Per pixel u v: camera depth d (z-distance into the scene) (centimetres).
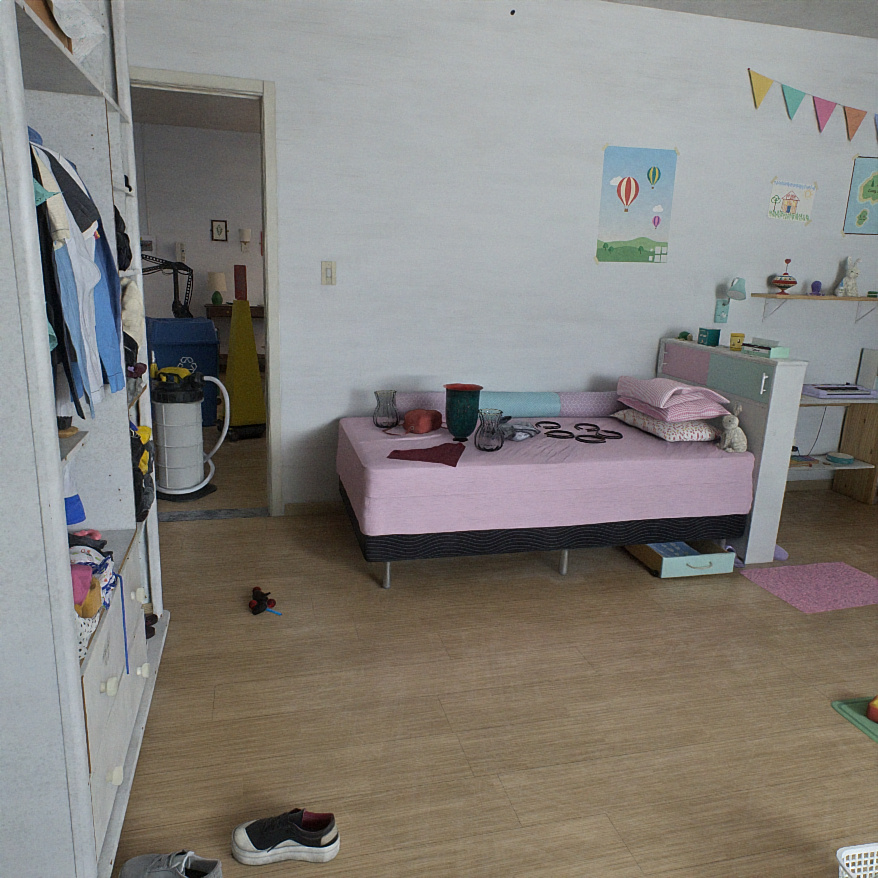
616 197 384.0
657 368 416.9
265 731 208.9
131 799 181.4
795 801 190.4
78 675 137.7
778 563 346.2
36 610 130.9
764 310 424.6
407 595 296.8
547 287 387.3
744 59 383.1
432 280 370.4
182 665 240.4
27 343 119.5
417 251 364.7
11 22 108.9
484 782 192.0
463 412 321.9
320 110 336.8
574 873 164.8
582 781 194.0
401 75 341.9
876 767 205.2
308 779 190.5
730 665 254.4
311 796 184.6
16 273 116.5
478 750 204.4
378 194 352.9
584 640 267.0
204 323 549.0
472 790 189.0
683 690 238.0
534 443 332.8
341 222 351.8
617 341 406.0
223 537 349.5
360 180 349.1
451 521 298.2
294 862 164.6
